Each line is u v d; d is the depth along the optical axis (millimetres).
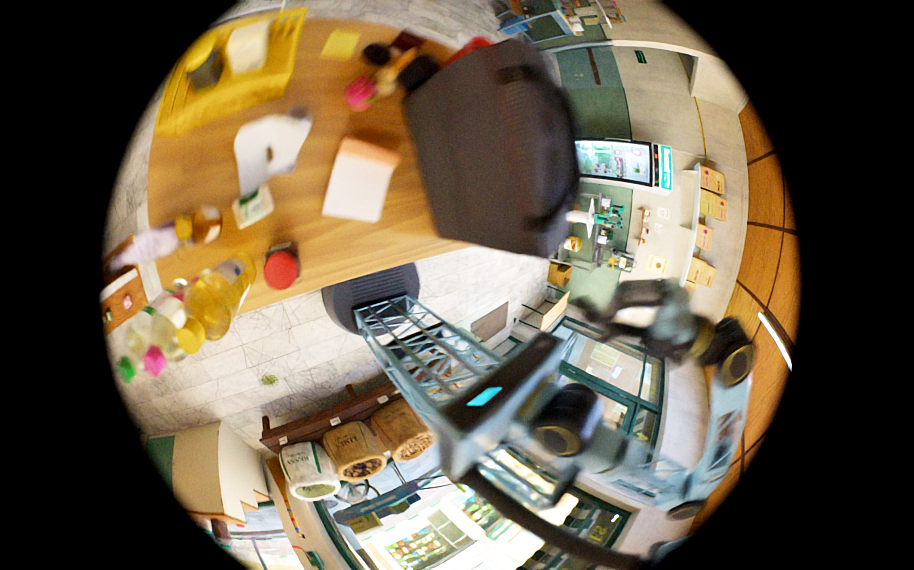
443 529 5268
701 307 1402
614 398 1606
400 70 330
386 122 380
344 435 1022
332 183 347
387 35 248
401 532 4373
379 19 532
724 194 711
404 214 501
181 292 109
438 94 291
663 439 780
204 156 131
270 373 933
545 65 184
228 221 226
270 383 936
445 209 481
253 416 826
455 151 355
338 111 299
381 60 279
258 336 855
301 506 569
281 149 238
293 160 270
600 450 236
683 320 131
